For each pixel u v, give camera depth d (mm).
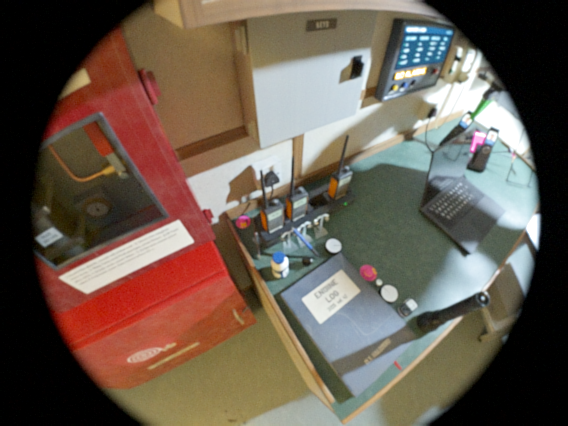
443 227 717
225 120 514
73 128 213
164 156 307
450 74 780
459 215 745
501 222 743
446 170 738
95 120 224
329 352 506
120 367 621
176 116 446
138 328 498
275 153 676
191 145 510
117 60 197
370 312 559
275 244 695
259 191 764
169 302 503
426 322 521
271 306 618
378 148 952
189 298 524
